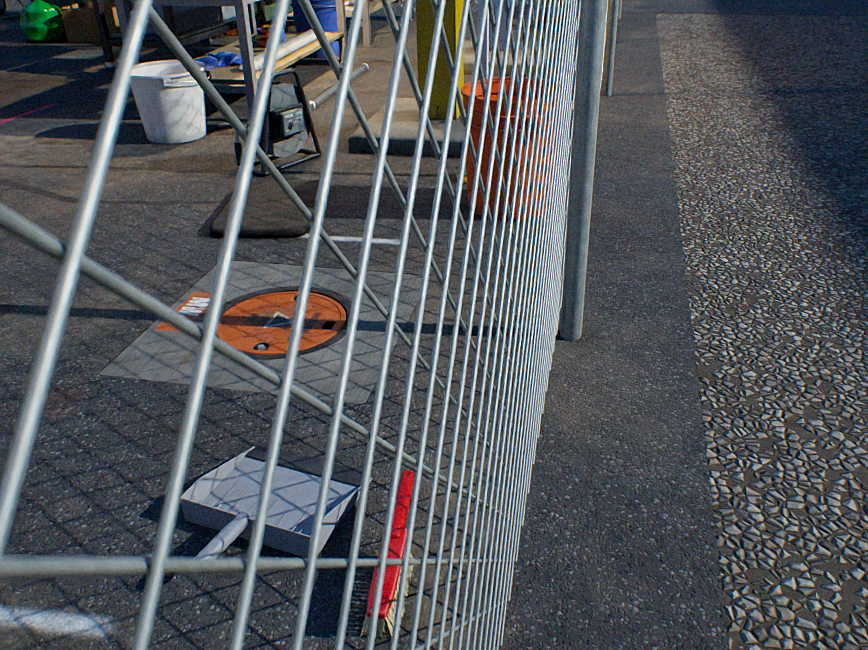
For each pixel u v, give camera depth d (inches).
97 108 147.84
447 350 70.00
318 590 46.67
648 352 69.06
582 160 63.18
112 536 50.86
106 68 168.32
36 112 146.12
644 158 115.81
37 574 5.50
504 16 168.04
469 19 19.10
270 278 83.34
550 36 38.92
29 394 5.11
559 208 58.76
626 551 48.88
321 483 11.06
